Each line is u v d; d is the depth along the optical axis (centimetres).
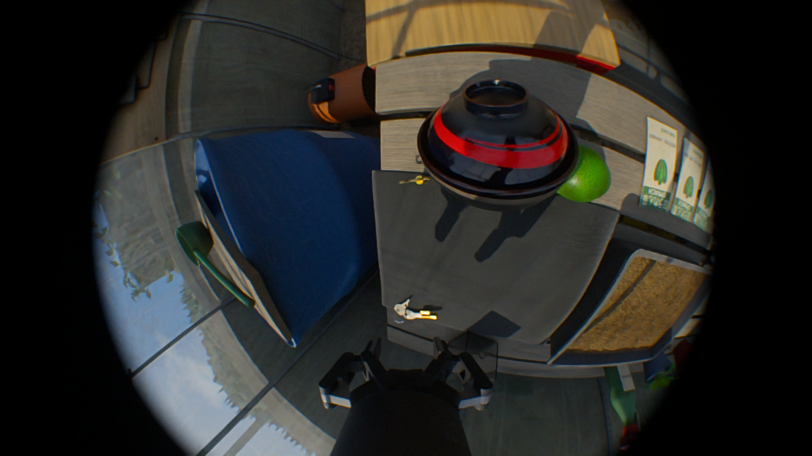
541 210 16.6
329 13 60.3
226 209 15.2
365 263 45.9
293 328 23.8
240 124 51.0
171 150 25.1
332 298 35.9
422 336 36.0
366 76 60.6
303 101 78.7
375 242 47.2
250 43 34.9
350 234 36.1
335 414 30.4
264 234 20.0
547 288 19.3
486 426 26.4
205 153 14.4
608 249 12.6
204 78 25.8
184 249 22.7
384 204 24.9
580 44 8.3
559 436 15.1
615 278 9.9
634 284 9.6
